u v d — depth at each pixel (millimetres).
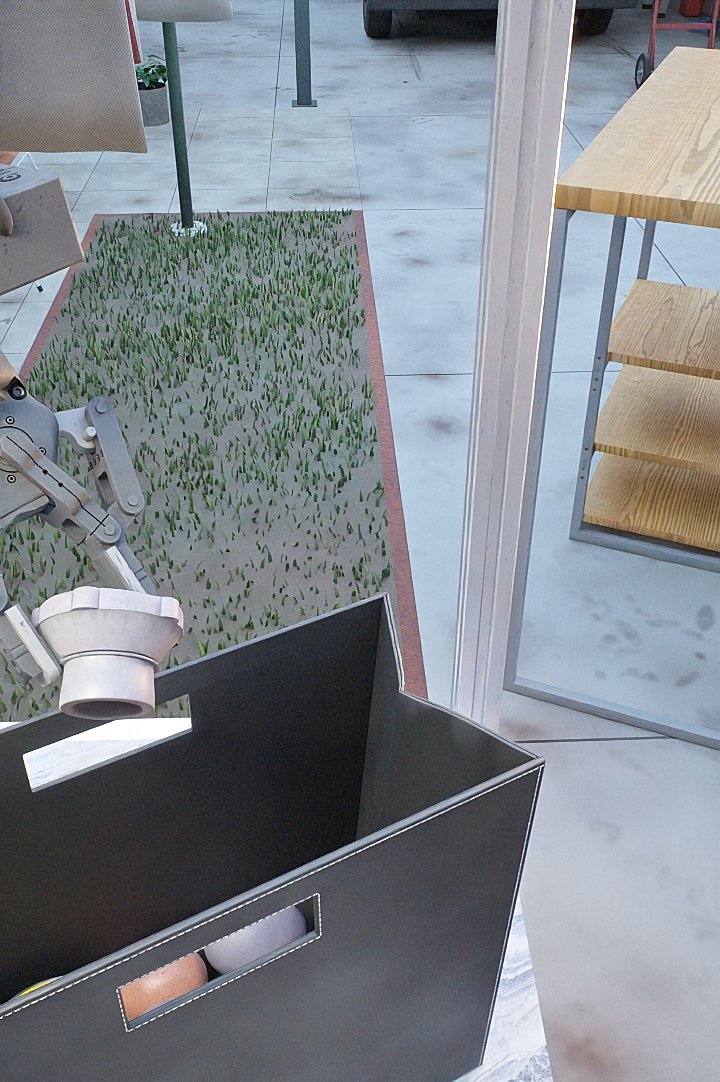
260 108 5761
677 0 8546
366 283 3782
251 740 739
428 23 7747
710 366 2182
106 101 1523
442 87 6151
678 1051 1499
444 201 4500
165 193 4585
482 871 633
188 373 3199
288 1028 612
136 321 3504
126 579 500
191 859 775
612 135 1723
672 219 1483
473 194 4576
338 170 4854
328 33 7444
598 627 2247
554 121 668
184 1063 577
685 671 2136
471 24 7716
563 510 2605
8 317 3534
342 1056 659
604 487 2570
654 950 1628
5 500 481
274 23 7745
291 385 3080
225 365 3243
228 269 3839
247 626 2247
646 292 2496
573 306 3608
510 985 820
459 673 940
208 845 777
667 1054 1496
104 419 512
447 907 633
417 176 4781
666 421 2444
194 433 2907
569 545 2486
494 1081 759
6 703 2060
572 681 2113
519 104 661
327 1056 650
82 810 692
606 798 1871
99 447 510
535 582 2372
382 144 5197
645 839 1799
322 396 3081
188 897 798
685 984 1583
